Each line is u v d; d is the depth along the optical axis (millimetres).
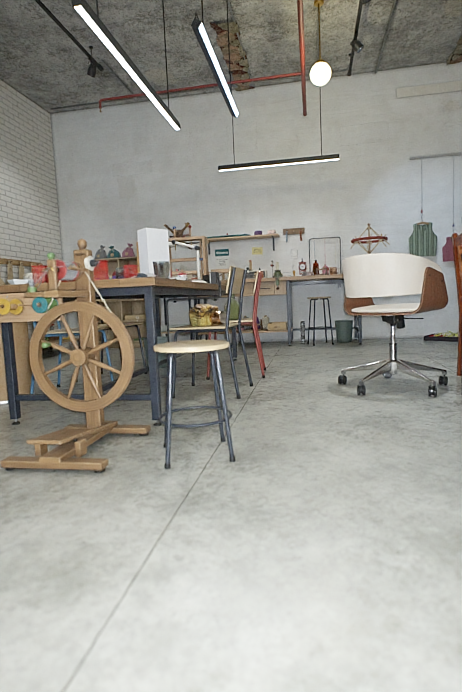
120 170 6341
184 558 1066
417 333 5866
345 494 1369
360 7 4152
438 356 4145
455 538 1101
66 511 1338
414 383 2976
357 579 959
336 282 5907
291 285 6012
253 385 3150
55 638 827
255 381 3298
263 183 6012
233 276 2704
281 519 1233
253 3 4225
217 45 4896
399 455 1676
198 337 5770
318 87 5763
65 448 1751
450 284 5732
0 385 2890
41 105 6160
